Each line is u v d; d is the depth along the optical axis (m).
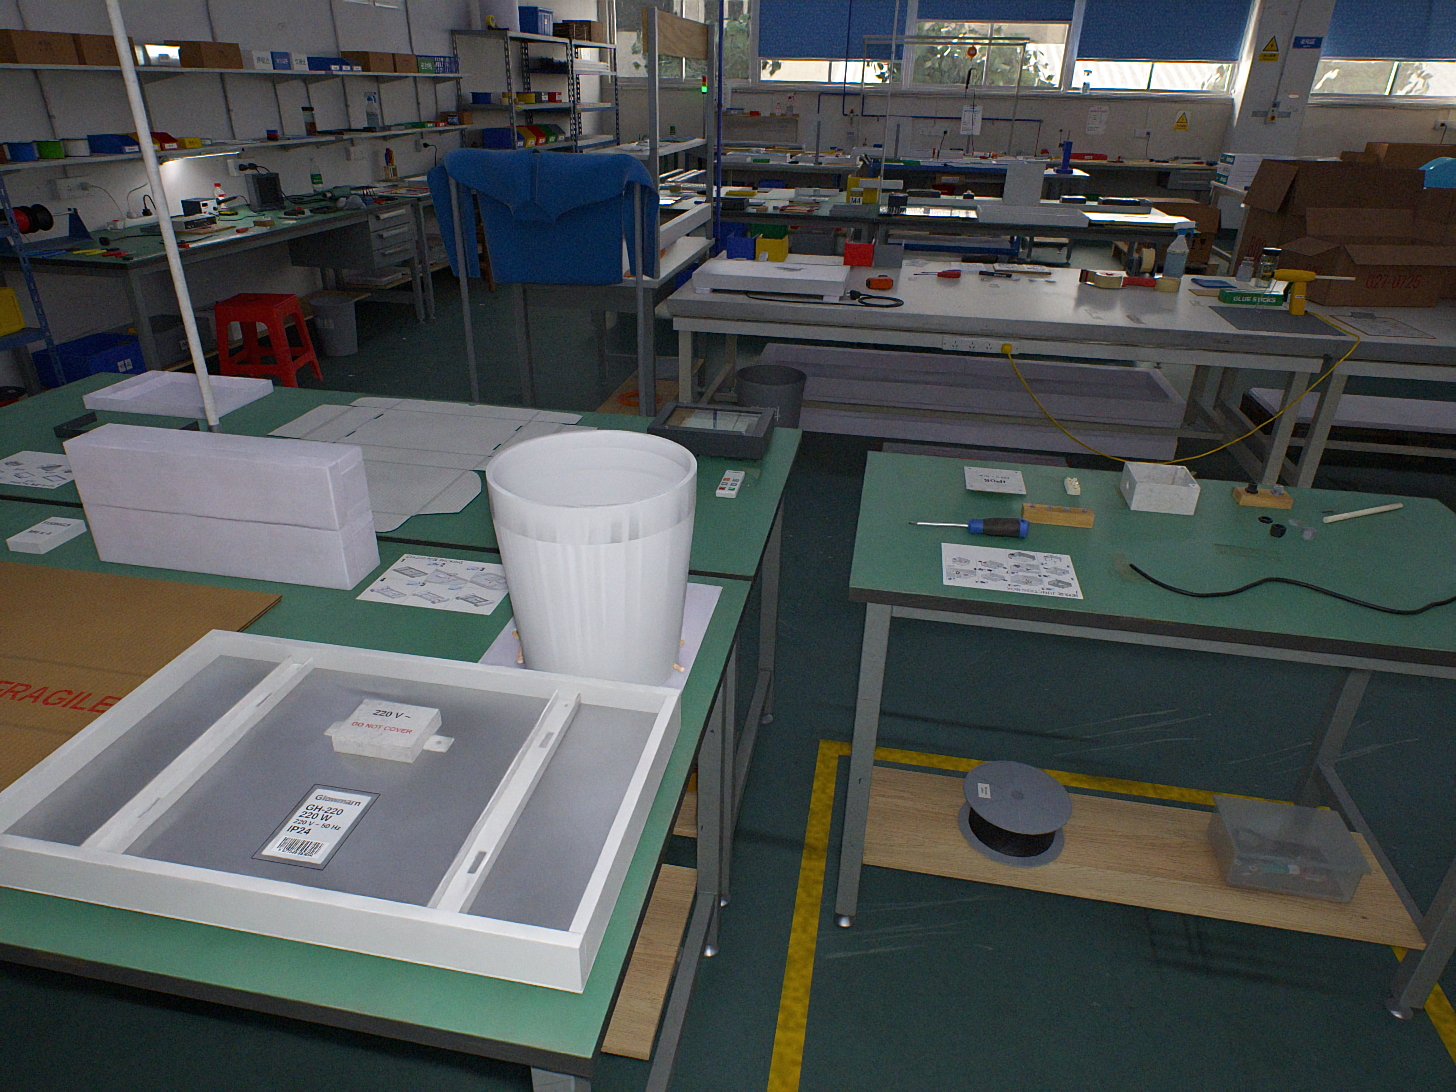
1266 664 2.661
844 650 2.680
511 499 1.018
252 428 1.999
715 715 1.477
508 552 1.070
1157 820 1.820
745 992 1.667
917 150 10.196
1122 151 10.392
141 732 1.005
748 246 4.327
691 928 1.585
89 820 0.887
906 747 2.293
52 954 0.812
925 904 1.855
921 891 1.885
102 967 0.807
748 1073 1.531
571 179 3.132
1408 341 3.183
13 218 3.538
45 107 4.050
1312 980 1.715
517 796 0.925
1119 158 9.892
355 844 0.866
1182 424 4.562
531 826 0.892
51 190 4.119
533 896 0.816
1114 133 10.329
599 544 1.016
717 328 3.589
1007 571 1.480
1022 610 1.395
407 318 6.199
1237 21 9.628
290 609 1.331
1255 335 3.229
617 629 1.084
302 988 0.782
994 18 10.013
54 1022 1.587
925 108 10.567
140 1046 1.551
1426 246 3.586
